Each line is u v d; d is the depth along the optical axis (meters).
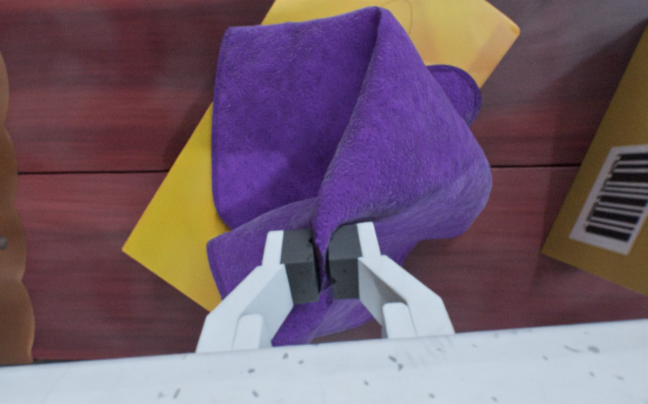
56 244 0.218
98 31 0.202
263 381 0.056
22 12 0.203
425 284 0.210
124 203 0.213
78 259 0.219
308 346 0.062
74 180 0.213
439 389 0.052
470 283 0.209
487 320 0.211
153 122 0.207
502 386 0.052
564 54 0.192
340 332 0.216
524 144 0.199
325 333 0.183
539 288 0.207
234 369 0.059
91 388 0.058
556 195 0.201
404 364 0.056
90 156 0.211
